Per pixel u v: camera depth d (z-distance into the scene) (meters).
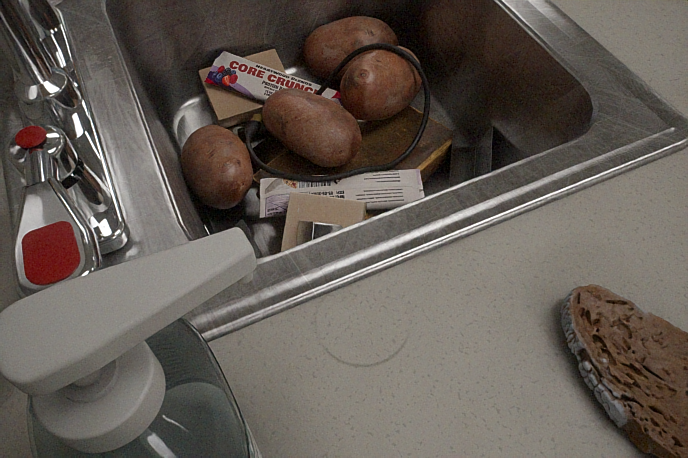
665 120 0.413
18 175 0.397
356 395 0.306
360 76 0.527
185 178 0.549
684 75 0.443
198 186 0.527
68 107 0.406
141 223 0.373
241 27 0.628
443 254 0.356
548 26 0.480
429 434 0.293
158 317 0.149
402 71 0.547
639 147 0.397
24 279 0.257
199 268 0.153
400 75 0.546
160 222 0.373
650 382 0.293
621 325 0.312
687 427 0.280
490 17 0.520
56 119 0.405
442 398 0.304
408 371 0.313
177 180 0.475
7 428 0.302
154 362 0.175
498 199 0.375
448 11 0.578
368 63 0.532
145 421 0.173
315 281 0.342
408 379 0.310
